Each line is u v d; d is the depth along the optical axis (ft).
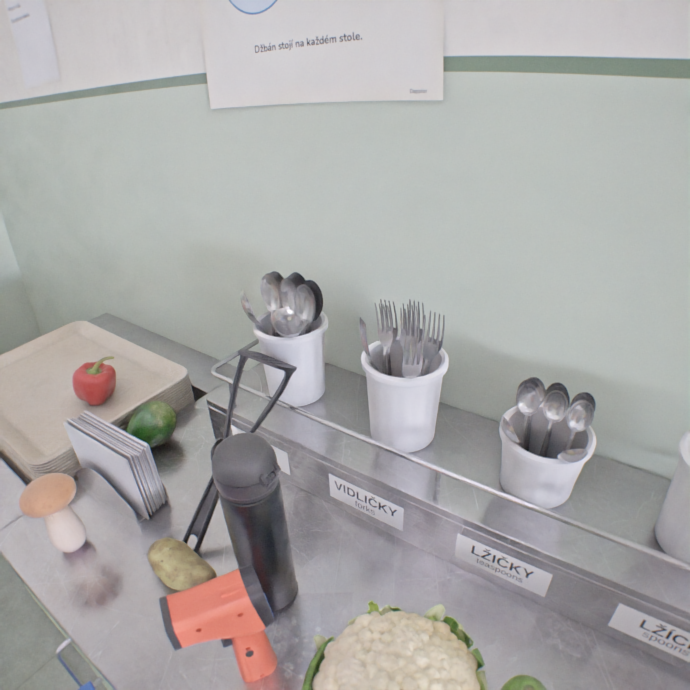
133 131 3.070
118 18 2.705
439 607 1.657
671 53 1.363
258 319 2.475
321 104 2.190
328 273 2.613
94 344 3.599
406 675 1.297
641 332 1.793
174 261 3.403
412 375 1.946
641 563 1.599
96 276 4.237
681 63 1.360
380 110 2.038
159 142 2.963
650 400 1.877
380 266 2.398
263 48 2.222
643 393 1.884
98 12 2.785
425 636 1.407
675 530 1.562
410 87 1.906
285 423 2.407
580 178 1.695
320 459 2.230
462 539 1.906
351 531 2.197
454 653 1.377
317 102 2.190
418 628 1.441
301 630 1.779
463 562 1.965
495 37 1.646
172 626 1.292
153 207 3.285
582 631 1.697
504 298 2.085
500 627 1.745
